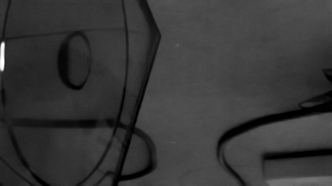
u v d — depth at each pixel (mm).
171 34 238
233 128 324
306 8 216
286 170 347
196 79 273
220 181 412
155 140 347
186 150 359
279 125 316
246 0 214
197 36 238
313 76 264
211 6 218
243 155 362
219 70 264
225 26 230
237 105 296
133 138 346
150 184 428
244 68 261
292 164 347
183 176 407
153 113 311
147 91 287
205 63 258
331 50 242
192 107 301
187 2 217
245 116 308
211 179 409
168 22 230
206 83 276
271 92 281
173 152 364
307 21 224
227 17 224
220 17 225
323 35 232
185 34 237
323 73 261
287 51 245
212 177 405
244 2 215
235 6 218
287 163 348
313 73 261
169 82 277
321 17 221
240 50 246
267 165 352
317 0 211
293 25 227
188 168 390
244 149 352
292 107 295
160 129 331
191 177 408
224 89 281
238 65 258
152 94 290
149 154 370
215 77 270
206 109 303
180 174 403
